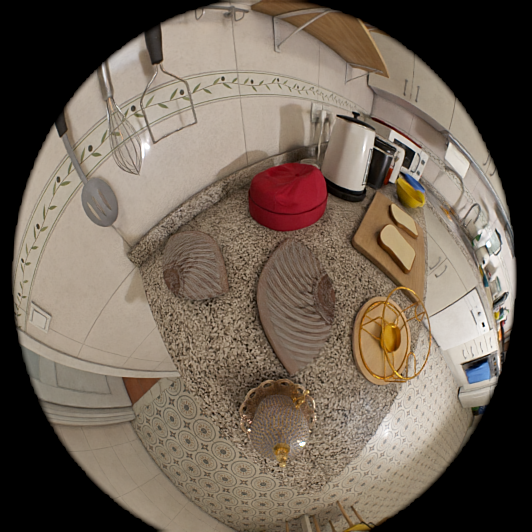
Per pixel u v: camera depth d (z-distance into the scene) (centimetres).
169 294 25.2
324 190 28.6
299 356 18.6
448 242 40.4
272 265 24.7
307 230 30.4
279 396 15.7
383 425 57.3
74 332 14.7
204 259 26.2
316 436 13.4
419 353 78.6
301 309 21.0
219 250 27.0
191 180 29.1
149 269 28.4
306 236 29.6
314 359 19.2
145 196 22.4
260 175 28.6
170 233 31.8
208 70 10.5
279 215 27.6
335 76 22.6
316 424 14.4
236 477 49.4
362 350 18.0
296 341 19.3
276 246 28.7
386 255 24.8
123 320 32.1
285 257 25.4
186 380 18.1
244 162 36.4
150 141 15.6
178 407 78.8
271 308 21.4
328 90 28.8
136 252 26.3
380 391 14.9
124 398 67.0
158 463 43.1
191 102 12.3
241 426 14.1
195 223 33.9
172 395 83.2
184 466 49.0
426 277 23.0
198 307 23.8
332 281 24.7
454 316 45.8
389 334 17.9
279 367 19.1
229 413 16.0
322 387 17.1
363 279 24.4
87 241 14.5
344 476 39.1
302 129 40.1
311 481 8.7
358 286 23.8
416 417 46.3
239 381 18.3
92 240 15.6
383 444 46.3
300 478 9.4
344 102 38.0
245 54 9.8
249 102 22.6
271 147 38.6
